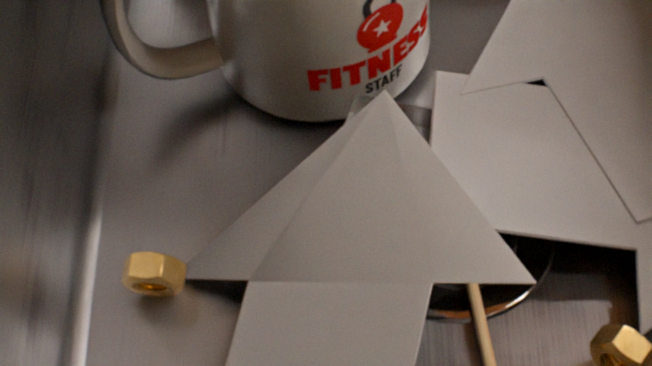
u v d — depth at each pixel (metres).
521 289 0.424
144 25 0.503
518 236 0.439
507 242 0.438
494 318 0.419
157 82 0.484
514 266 0.366
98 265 0.432
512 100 0.453
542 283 0.428
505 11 0.484
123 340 0.413
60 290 0.406
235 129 0.470
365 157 0.414
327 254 0.401
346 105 0.460
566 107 0.453
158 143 0.466
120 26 0.433
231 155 0.462
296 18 0.422
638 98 0.462
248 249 0.418
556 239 0.413
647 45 0.482
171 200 0.449
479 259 0.373
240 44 0.444
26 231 0.371
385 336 0.375
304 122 0.472
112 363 0.408
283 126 0.471
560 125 0.448
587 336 0.415
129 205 0.448
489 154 0.433
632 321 0.418
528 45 0.473
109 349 0.411
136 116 0.474
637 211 0.424
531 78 0.461
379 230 0.396
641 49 0.480
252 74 0.453
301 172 0.424
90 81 0.463
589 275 0.429
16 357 0.353
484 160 0.431
